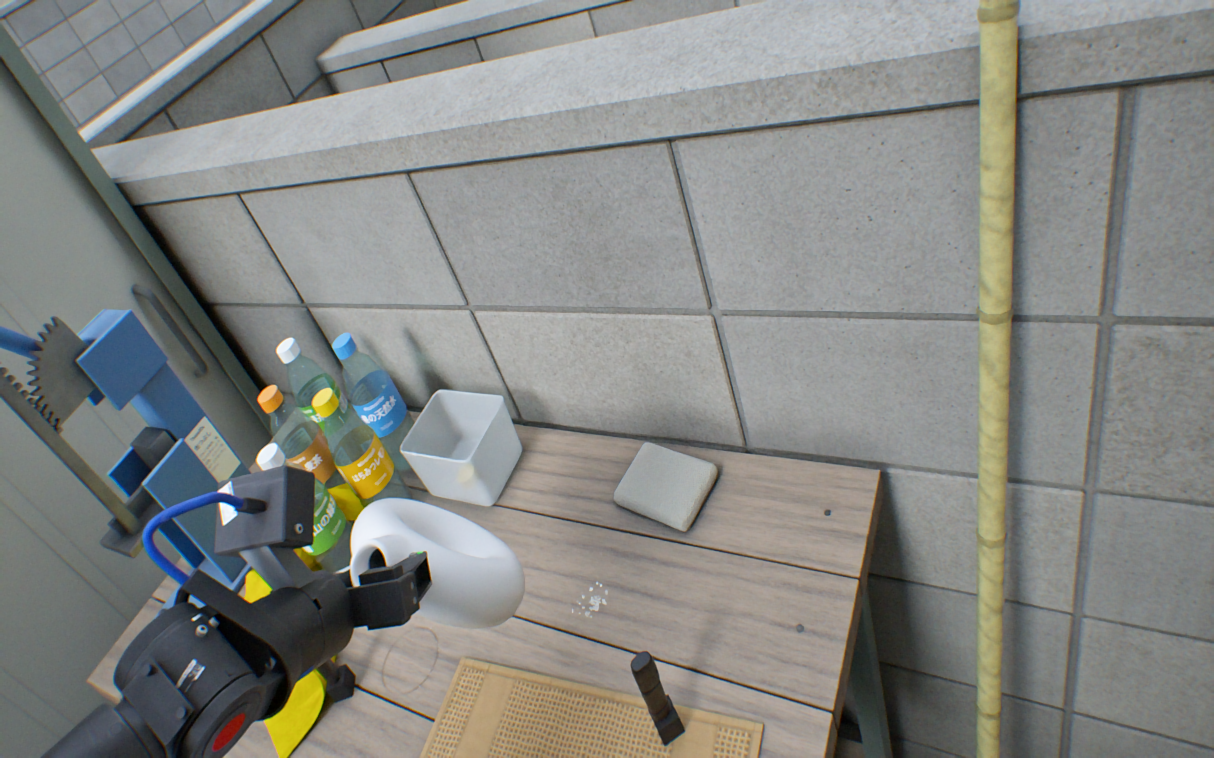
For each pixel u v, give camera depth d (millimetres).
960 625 1015
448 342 1158
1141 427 713
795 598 807
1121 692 951
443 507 1107
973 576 943
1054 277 663
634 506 953
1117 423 722
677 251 842
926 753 1257
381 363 1289
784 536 863
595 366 1030
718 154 742
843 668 746
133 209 1355
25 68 1170
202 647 456
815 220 737
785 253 777
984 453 686
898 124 643
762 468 939
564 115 784
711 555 882
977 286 701
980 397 668
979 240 615
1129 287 639
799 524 866
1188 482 726
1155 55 522
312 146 1006
